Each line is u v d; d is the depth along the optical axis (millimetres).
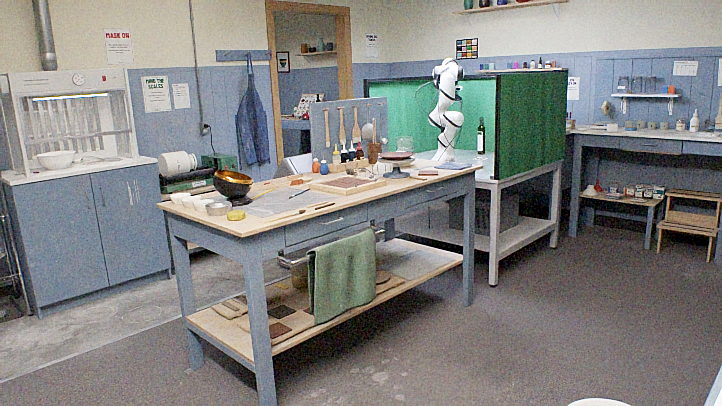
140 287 3538
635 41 3968
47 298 3062
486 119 4180
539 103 3339
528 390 2207
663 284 3204
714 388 583
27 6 3228
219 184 2122
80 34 3492
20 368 2520
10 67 3215
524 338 2648
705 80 3662
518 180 3314
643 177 4144
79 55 3510
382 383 2316
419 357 2520
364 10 5419
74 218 3115
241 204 2176
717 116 3628
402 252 3156
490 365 2418
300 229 2015
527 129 3260
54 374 2463
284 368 2471
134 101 3841
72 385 2367
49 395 2288
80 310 3193
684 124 3739
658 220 4012
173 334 2848
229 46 4349
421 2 5349
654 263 3559
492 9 4661
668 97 3766
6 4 3140
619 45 4061
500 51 4829
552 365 2387
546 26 4460
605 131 3893
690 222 3711
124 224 3350
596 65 4210
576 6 4237
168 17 3928
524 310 2961
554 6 4370
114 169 3256
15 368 2520
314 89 6859
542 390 2201
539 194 4852
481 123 4029
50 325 2994
